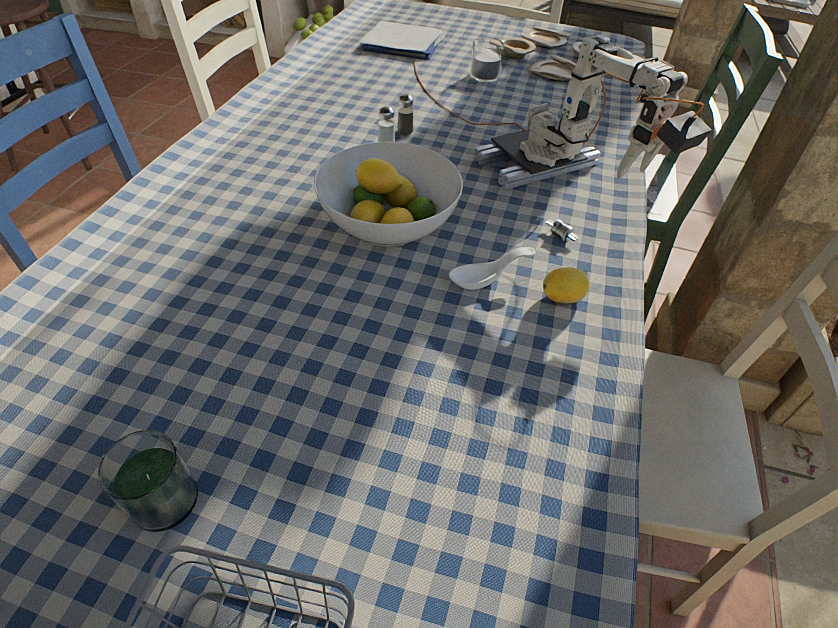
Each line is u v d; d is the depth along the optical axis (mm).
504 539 603
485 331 816
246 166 1092
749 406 1629
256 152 1130
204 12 1528
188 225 955
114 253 896
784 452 1547
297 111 1260
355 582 564
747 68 3599
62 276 851
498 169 1126
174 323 797
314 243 936
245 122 1215
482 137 1215
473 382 750
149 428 675
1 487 609
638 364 774
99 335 774
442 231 975
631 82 850
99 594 539
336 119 1241
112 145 1339
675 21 3325
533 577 575
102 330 781
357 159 986
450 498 634
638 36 3878
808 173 1117
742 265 1321
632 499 632
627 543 596
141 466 583
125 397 705
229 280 864
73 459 640
